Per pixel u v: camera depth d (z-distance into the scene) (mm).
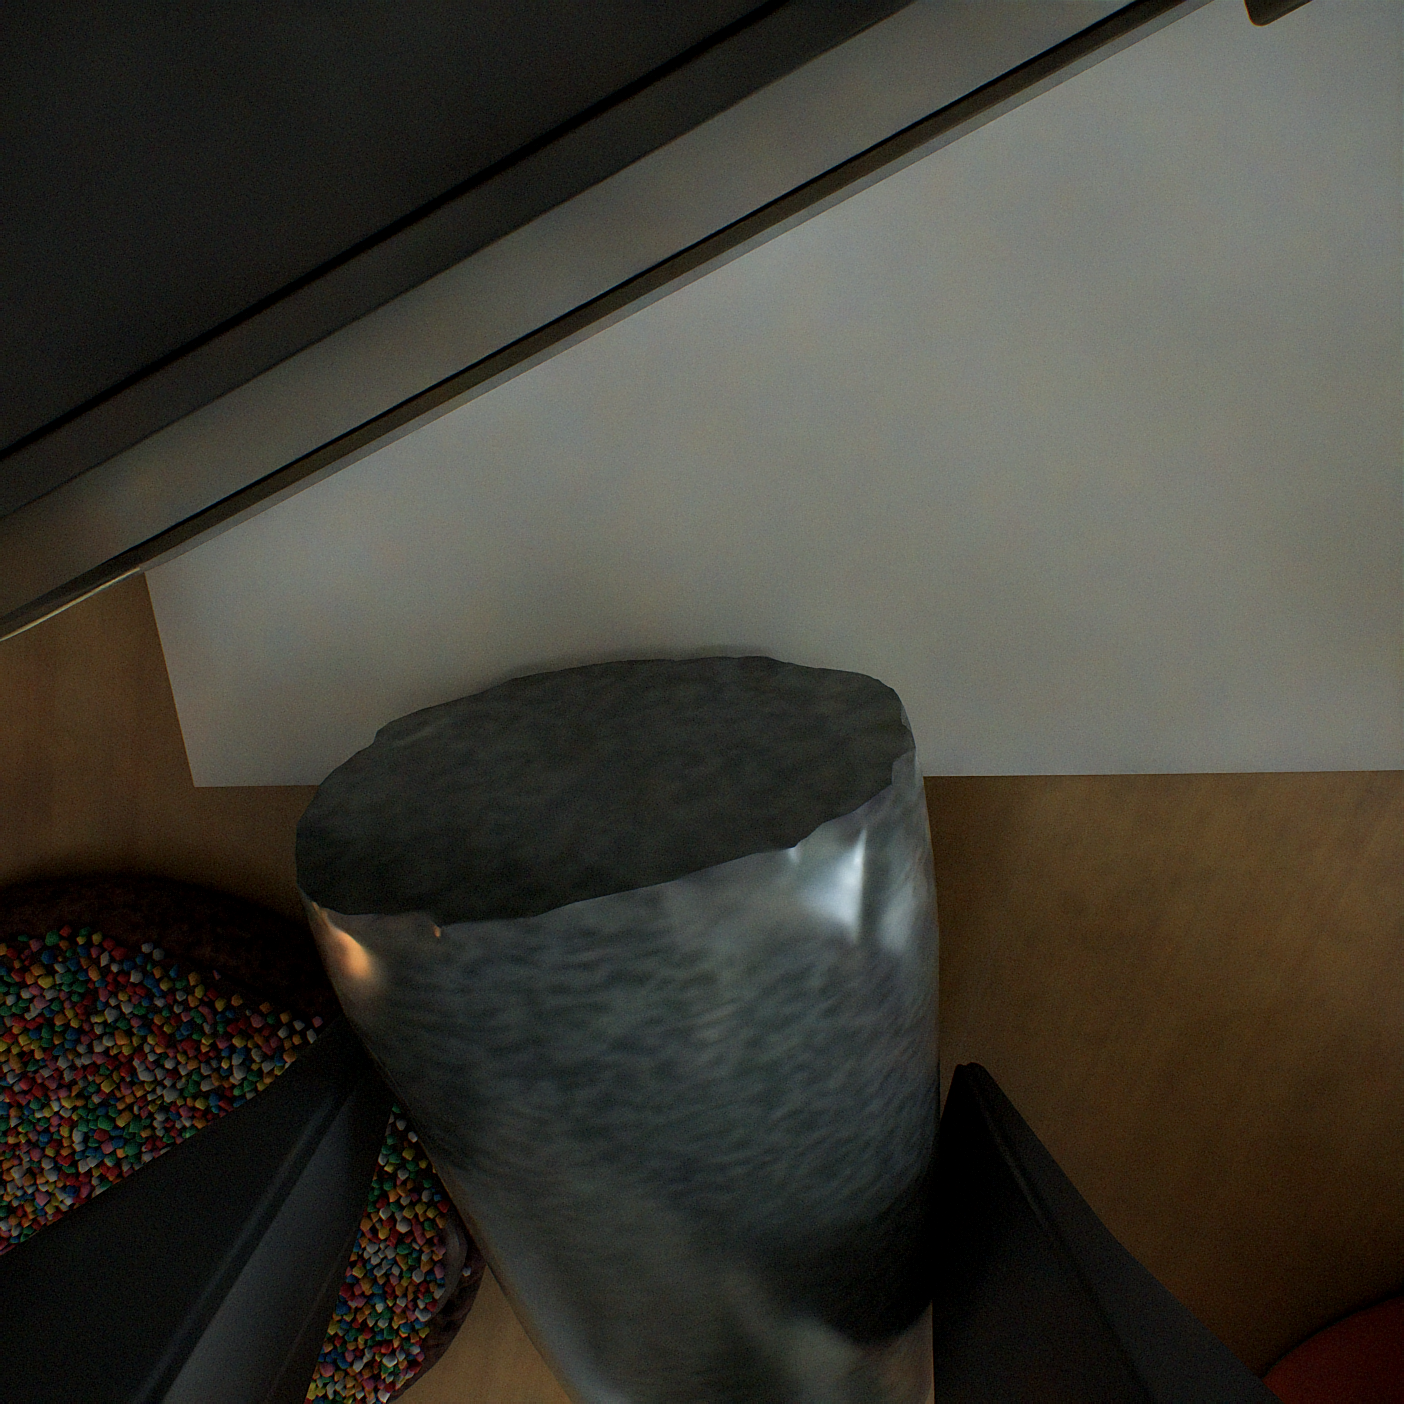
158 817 135
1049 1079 140
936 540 116
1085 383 110
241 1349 85
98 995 131
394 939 88
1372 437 110
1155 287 106
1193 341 108
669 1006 89
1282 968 132
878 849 92
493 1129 94
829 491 115
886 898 94
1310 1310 149
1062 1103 141
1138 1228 147
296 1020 132
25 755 134
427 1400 168
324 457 88
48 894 134
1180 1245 147
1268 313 107
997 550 116
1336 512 112
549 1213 99
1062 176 104
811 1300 107
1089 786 125
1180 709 121
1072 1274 99
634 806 95
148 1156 139
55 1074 135
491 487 118
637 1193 96
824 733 101
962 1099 127
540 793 99
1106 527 115
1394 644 117
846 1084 98
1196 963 132
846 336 110
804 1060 94
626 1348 108
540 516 119
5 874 140
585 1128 93
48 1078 136
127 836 137
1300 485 112
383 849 96
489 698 117
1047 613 118
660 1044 90
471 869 91
